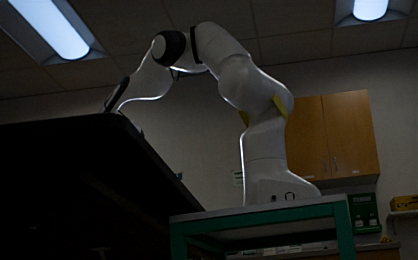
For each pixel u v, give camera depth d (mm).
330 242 4449
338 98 4418
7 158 856
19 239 1503
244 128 4783
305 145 4342
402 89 4734
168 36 1510
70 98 5027
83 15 3898
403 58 4808
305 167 4295
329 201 1108
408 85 4738
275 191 1265
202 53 1475
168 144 4813
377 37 4594
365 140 4304
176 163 4760
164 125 4865
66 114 4989
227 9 3988
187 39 1522
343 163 4273
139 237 1642
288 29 4337
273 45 4566
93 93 5018
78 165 838
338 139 4328
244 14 4072
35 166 906
